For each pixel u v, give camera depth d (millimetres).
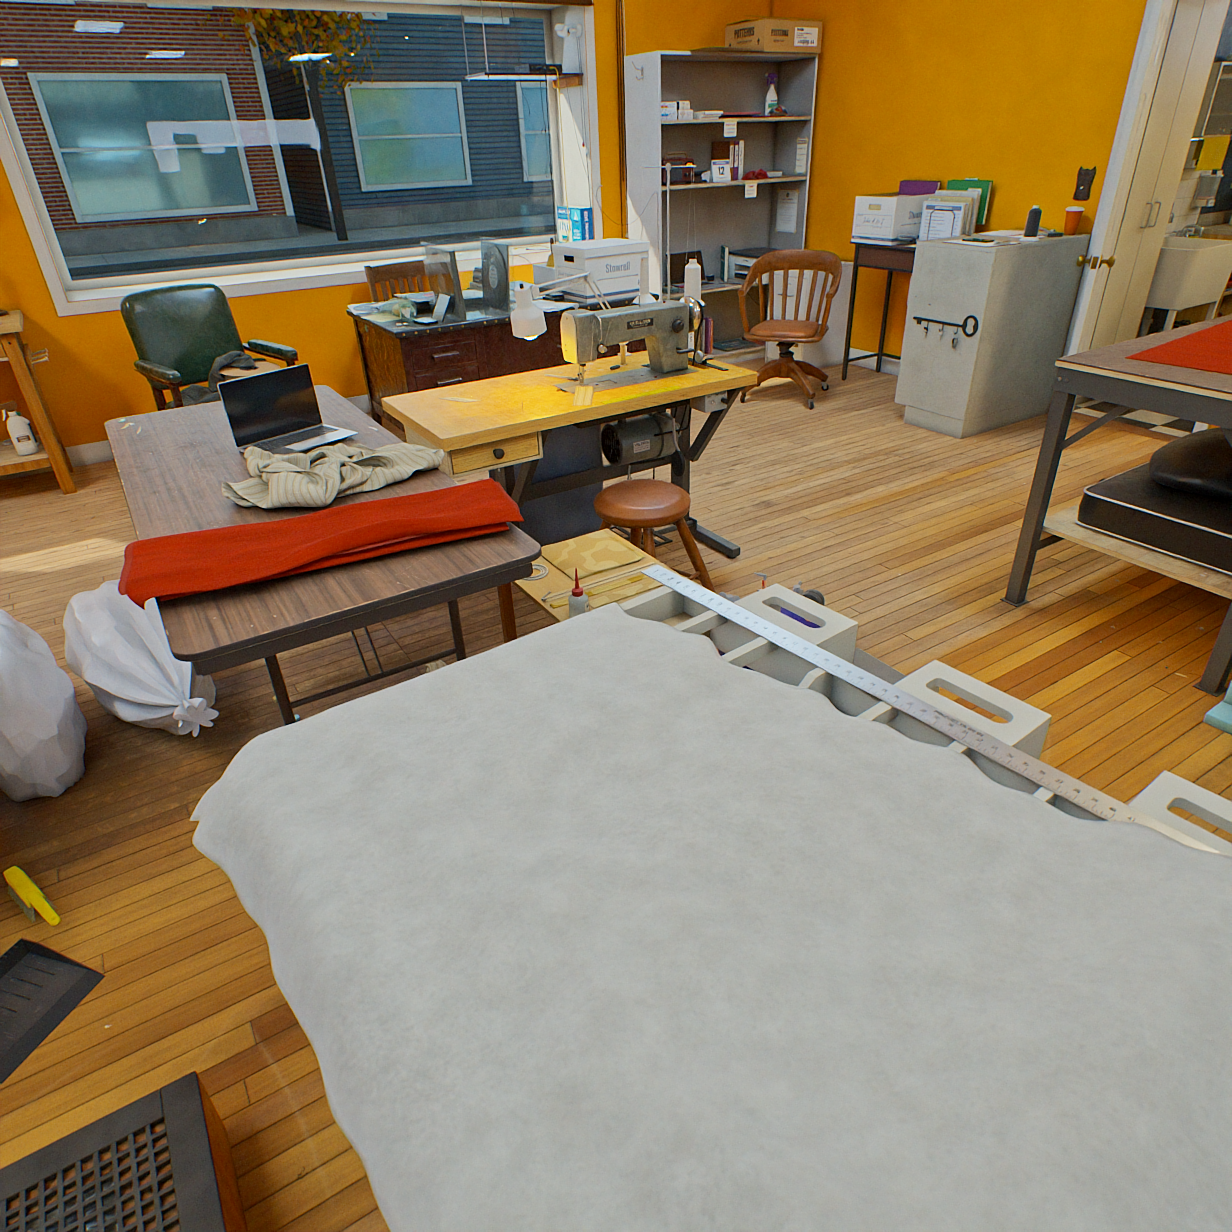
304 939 1026
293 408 2546
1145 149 4259
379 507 1906
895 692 1401
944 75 4846
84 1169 1247
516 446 2581
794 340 4941
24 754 2134
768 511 3770
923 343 4559
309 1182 1382
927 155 5089
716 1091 799
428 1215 762
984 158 4793
